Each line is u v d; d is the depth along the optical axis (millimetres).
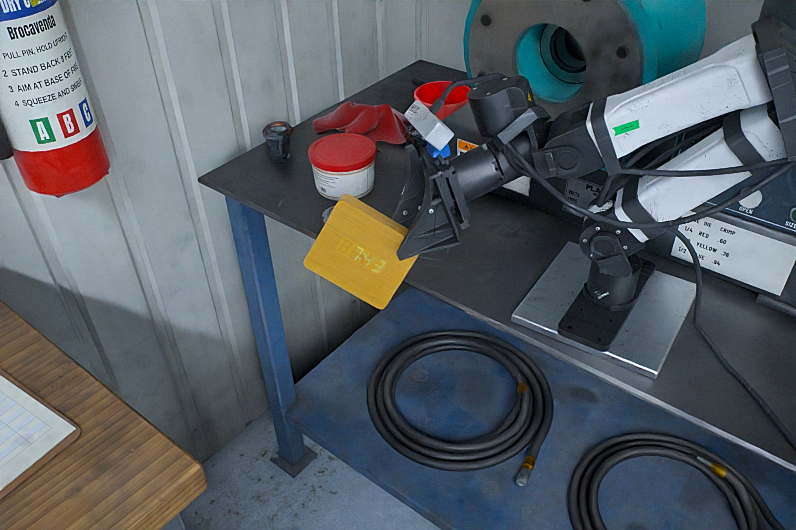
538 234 1069
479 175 813
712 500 1404
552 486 1441
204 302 1545
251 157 1284
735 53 678
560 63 982
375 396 1635
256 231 1296
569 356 864
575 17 856
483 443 1480
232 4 1296
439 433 1557
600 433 1544
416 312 1877
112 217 1265
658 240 980
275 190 1190
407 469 1484
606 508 1397
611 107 750
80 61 1110
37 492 682
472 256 1030
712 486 1430
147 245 1354
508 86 775
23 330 869
